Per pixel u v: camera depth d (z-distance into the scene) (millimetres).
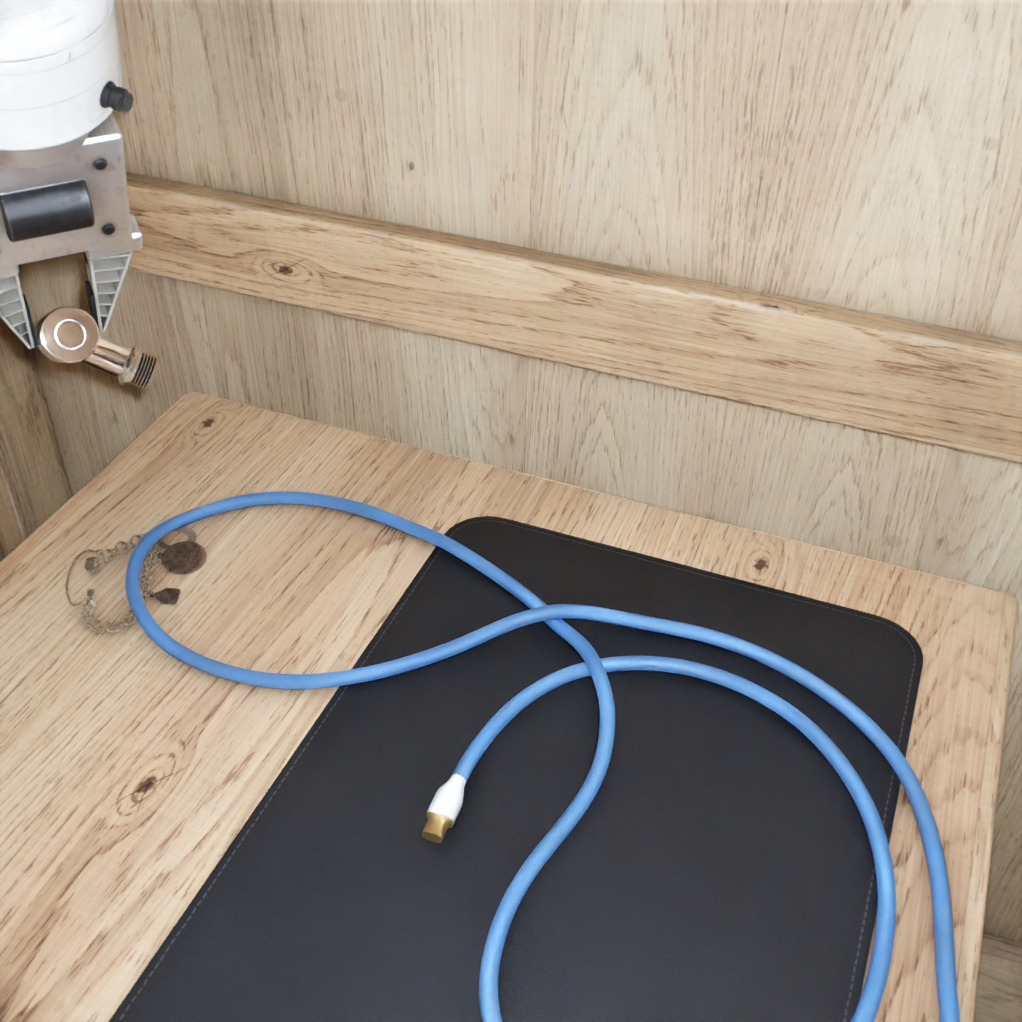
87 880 538
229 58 778
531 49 697
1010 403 691
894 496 780
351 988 495
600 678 609
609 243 752
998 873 947
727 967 503
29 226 553
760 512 829
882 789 574
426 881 534
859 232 686
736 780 578
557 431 855
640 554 705
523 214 763
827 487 796
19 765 588
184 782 580
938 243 673
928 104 632
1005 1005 945
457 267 782
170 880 538
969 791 576
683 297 731
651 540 719
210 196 833
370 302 826
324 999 492
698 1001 491
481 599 675
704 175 702
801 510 815
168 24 781
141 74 812
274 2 742
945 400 705
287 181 818
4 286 613
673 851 547
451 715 609
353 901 527
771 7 633
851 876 537
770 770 582
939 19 606
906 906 528
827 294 716
